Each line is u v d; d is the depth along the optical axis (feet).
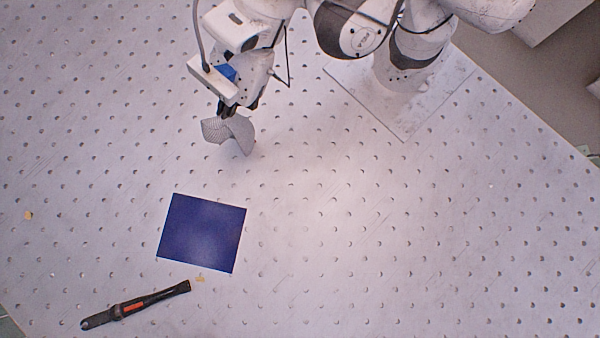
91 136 2.819
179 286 2.511
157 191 2.741
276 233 2.685
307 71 2.920
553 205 2.725
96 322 2.487
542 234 2.686
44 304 2.591
